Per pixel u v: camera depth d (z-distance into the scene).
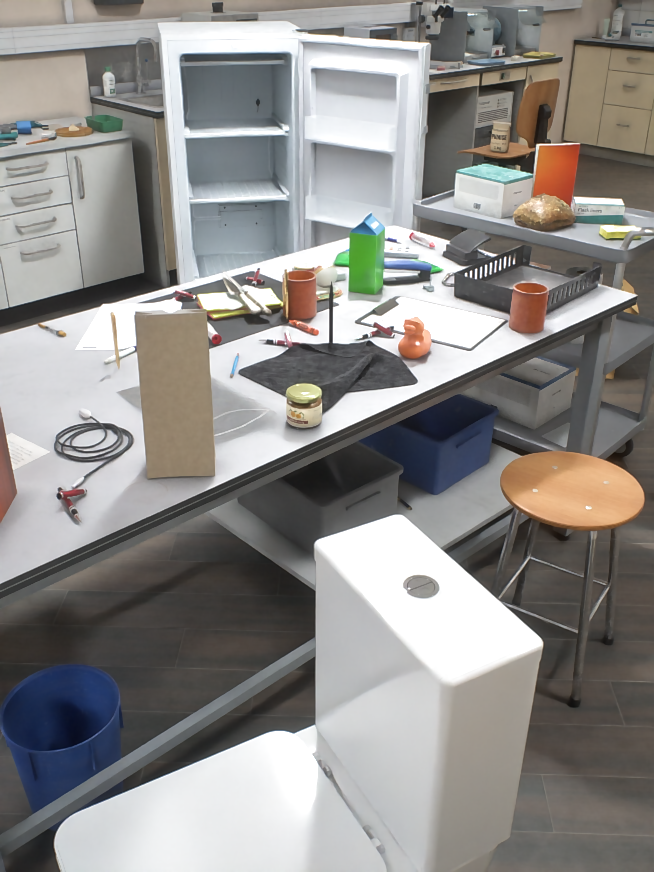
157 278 4.792
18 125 4.176
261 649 2.358
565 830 1.885
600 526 1.957
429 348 2.054
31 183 4.070
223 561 2.689
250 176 4.051
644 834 1.878
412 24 6.053
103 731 1.773
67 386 1.910
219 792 1.452
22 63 4.381
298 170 3.627
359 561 1.369
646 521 2.881
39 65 4.441
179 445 1.567
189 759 2.043
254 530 2.433
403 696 1.261
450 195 3.097
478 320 2.234
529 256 2.579
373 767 1.418
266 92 3.887
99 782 1.731
